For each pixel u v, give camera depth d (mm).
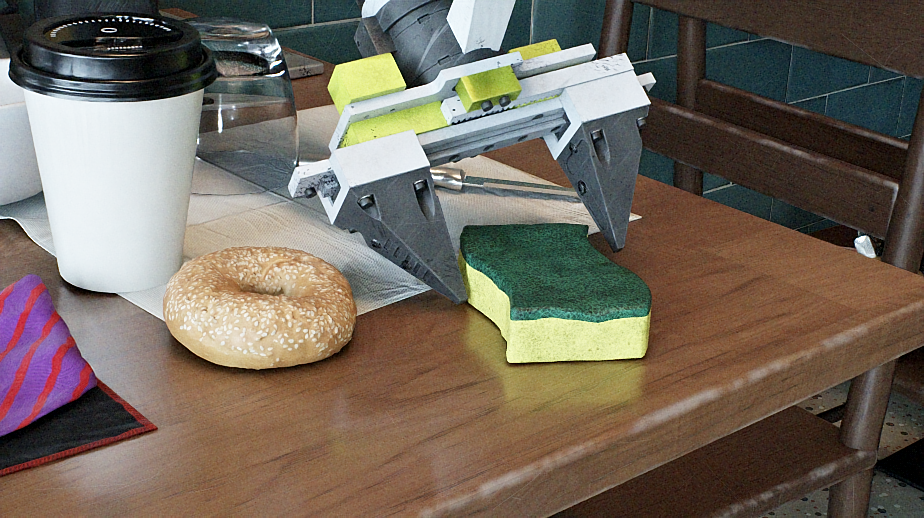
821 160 1144
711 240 758
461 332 635
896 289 703
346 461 523
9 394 551
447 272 651
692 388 591
